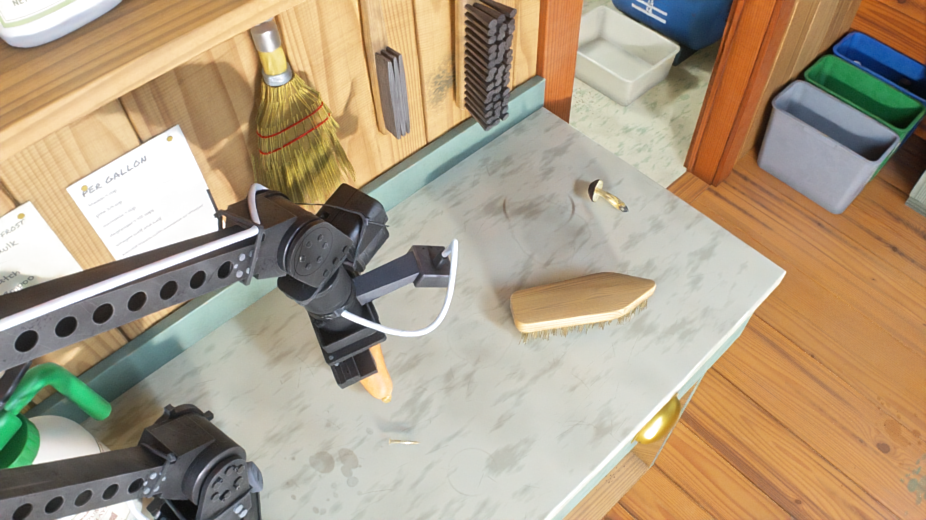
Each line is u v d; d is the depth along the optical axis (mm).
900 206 2170
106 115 648
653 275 951
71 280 445
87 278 452
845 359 1848
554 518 870
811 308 1951
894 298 1960
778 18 1717
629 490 1662
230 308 916
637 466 1603
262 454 814
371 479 793
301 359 890
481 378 866
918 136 2363
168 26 457
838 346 1873
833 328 1909
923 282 1989
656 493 1654
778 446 1710
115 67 432
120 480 543
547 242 991
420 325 915
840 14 2161
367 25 789
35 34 440
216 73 709
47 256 689
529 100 1122
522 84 1110
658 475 1681
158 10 470
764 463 1685
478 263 973
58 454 646
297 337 910
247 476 671
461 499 775
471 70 930
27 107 413
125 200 719
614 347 886
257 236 545
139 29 457
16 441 609
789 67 2098
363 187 985
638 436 923
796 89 2164
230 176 808
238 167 809
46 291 428
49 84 426
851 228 2121
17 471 478
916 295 1962
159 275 480
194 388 869
